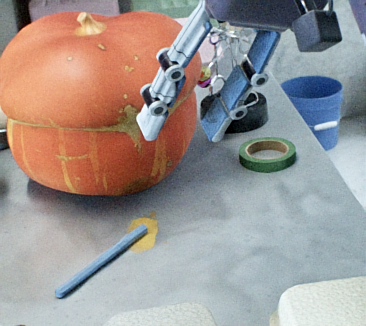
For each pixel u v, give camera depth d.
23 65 0.837
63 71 0.802
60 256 0.816
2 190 0.961
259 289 0.734
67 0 2.574
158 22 0.871
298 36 0.526
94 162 0.833
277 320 0.619
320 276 0.744
